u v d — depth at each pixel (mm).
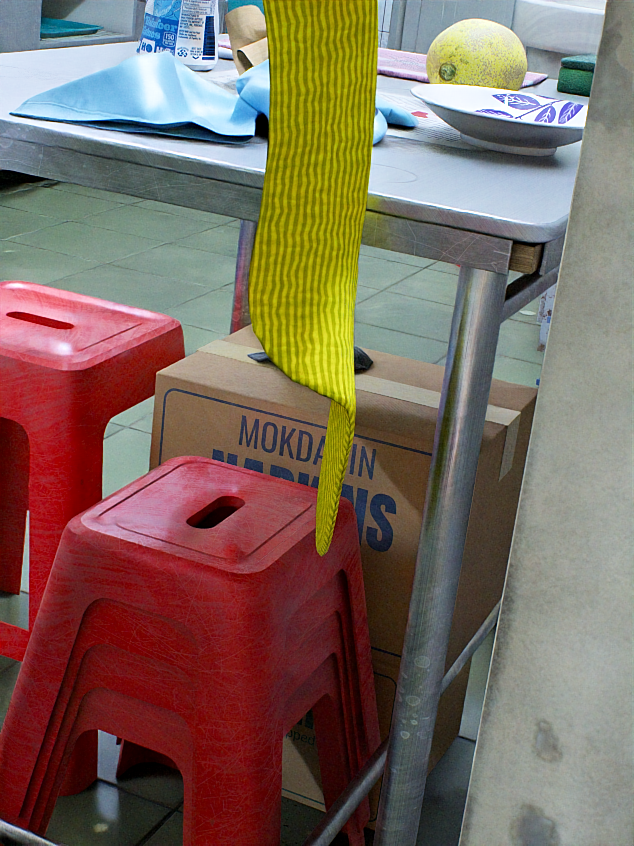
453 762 1622
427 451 1347
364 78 778
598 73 663
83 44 4151
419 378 1515
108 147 884
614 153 670
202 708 1155
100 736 1591
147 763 1553
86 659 1209
